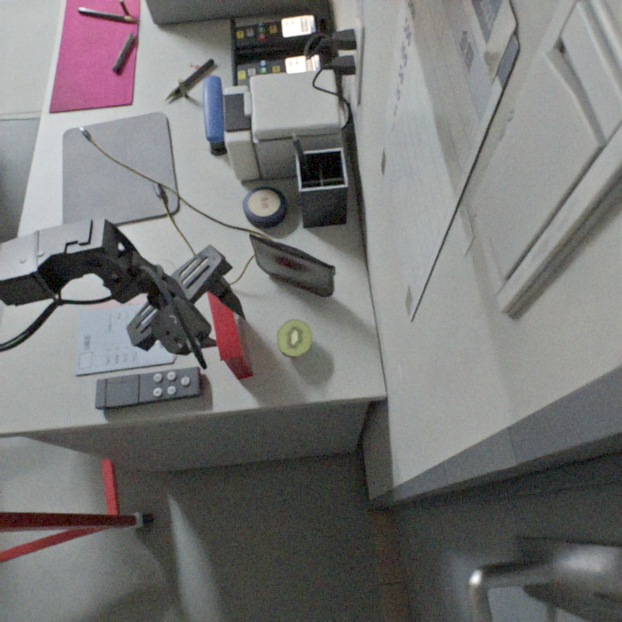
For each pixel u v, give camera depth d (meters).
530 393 0.220
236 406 0.693
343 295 0.761
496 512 0.460
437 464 0.411
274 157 0.803
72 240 0.478
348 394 0.695
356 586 1.224
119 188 0.854
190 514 1.305
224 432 0.885
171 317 0.492
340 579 1.231
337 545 1.263
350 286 0.767
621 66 0.135
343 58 0.666
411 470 0.560
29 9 2.189
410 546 1.026
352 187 0.846
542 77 0.162
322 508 1.300
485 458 0.284
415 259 0.420
